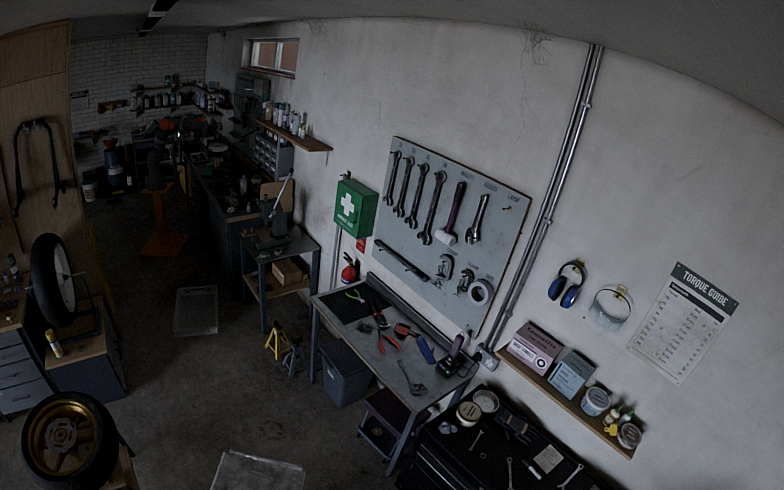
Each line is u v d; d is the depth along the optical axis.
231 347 2.724
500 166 1.495
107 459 1.094
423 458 1.504
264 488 1.072
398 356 1.877
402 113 1.873
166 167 5.452
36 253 1.351
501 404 1.679
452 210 1.665
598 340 1.287
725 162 0.771
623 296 1.138
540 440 1.495
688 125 0.845
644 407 1.139
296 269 3.046
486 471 1.330
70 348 1.658
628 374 1.191
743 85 0.536
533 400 1.600
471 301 1.672
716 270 0.864
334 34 2.169
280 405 2.365
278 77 2.931
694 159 0.860
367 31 1.918
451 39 1.499
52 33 1.114
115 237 3.643
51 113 1.370
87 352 1.691
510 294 1.580
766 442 0.669
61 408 1.184
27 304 1.534
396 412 2.046
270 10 1.904
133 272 3.196
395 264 2.158
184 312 2.915
